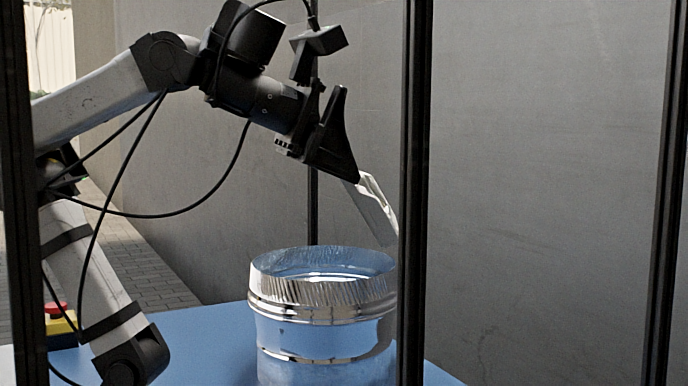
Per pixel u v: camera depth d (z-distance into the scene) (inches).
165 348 33.48
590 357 47.46
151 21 185.91
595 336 46.92
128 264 187.65
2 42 15.17
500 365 56.66
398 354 24.04
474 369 60.04
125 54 29.08
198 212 150.50
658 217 28.05
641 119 42.31
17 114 15.67
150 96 30.12
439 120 62.51
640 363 43.59
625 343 44.58
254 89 29.08
